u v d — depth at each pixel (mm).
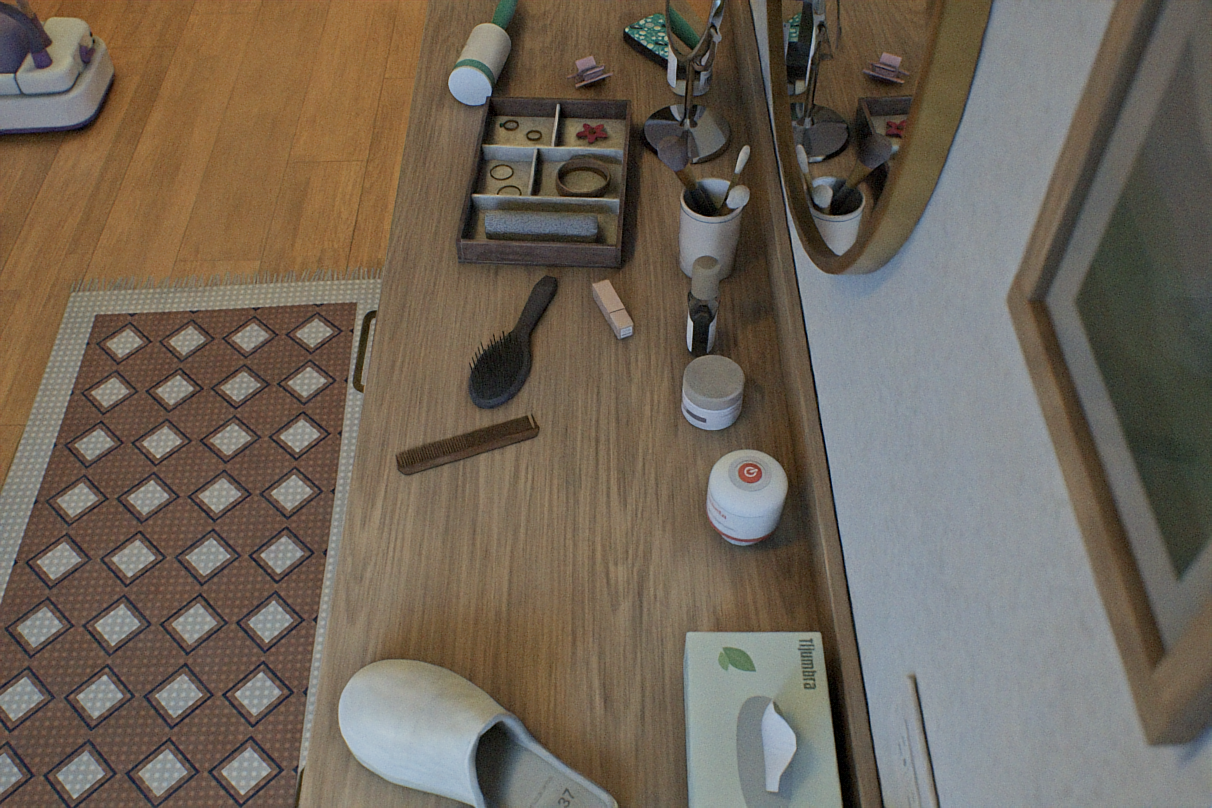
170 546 2032
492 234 1334
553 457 1155
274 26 3089
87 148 2764
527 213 1335
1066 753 514
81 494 2106
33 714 1830
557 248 1307
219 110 2852
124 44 3048
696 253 1275
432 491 1130
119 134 2797
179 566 2005
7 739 1803
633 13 1667
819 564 1019
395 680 943
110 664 1885
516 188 1409
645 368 1229
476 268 1330
